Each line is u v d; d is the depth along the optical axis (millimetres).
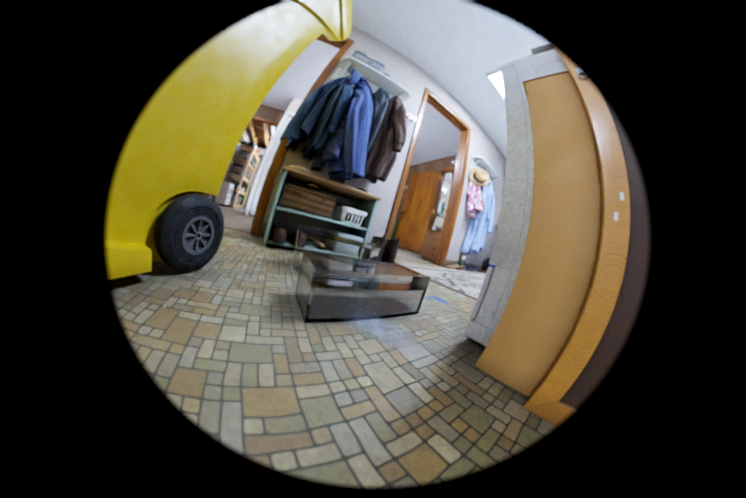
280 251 768
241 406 82
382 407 134
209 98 185
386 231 1464
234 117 283
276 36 208
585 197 146
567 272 159
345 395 144
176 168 192
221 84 188
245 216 2091
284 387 129
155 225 183
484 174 1899
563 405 74
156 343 82
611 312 81
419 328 363
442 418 119
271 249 752
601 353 73
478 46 826
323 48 1188
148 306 116
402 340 299
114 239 89
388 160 1107
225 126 271
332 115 831
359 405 132
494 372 196
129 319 74
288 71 1574
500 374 187
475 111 1832
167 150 156
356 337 279
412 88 1355
